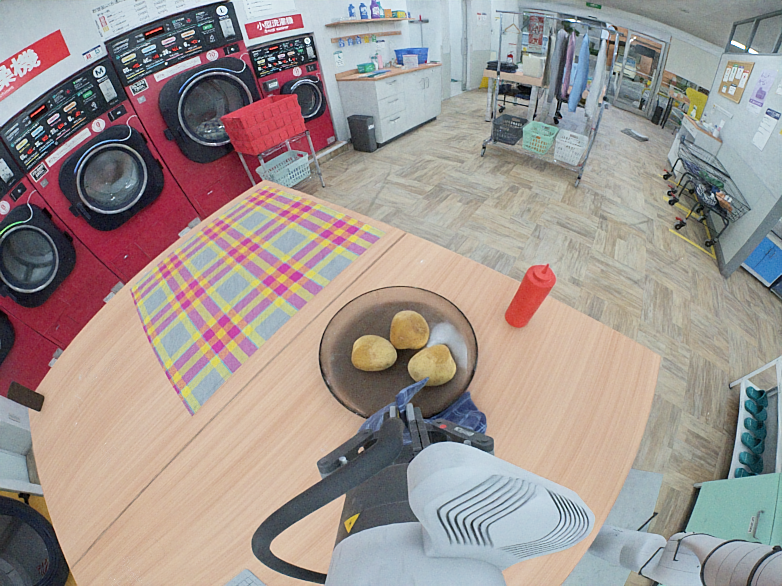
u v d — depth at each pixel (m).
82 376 0.550
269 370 0.542
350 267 0.701
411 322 0.504
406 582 0.052
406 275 0.665
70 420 0.450
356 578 0.057
